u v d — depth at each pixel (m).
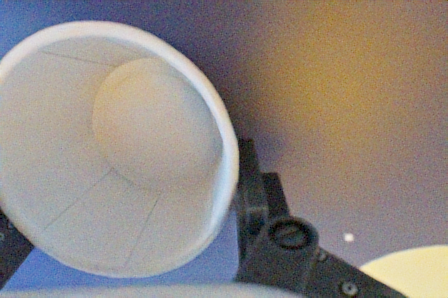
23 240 0.095
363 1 0.105
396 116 0.116
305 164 0.124
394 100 0.114
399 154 0.120
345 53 0.110
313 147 0.121
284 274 0.053
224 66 0.115
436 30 0.106
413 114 0.115
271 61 0.113
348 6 0.106
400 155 0.120
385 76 0.112
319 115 0.118
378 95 0.114
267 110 0.118
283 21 0.108
